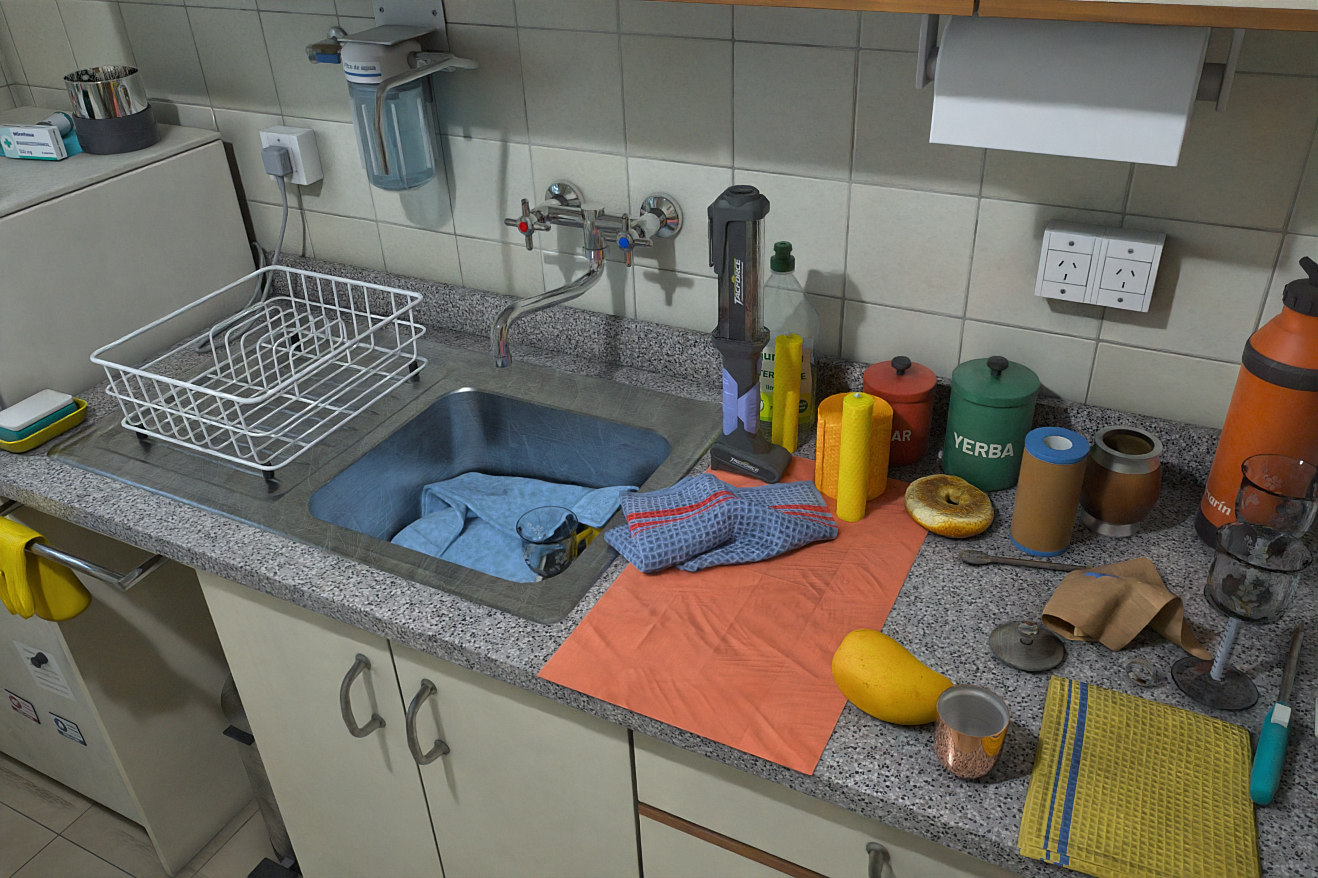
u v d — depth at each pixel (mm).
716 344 1183
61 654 1629
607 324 1497
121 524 1240
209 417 1408
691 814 1040
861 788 872
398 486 1416
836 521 1183
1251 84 1012
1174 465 1212
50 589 1364
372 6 1442
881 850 928
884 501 1212
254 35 1566
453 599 1098
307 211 1698
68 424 1421
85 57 1763
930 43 998
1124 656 988
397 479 1412
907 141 1192
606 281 1488
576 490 1449
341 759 1331
